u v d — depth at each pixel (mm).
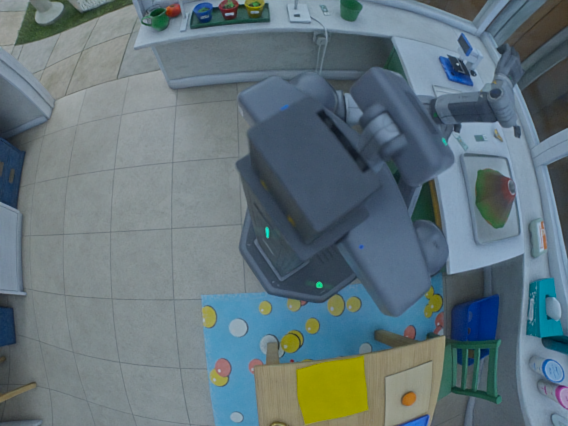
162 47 1284
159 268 1423
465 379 923
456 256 833
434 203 1138
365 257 550
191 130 1572
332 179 327
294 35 1307
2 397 1052
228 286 1413
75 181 1508
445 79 972
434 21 1088
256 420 1272
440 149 395
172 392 1294
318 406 791
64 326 1335
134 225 1464
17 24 1855
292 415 786
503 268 1238
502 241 844
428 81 963
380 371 816
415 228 608
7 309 1265
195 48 1337
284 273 882
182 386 1304
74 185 1503
